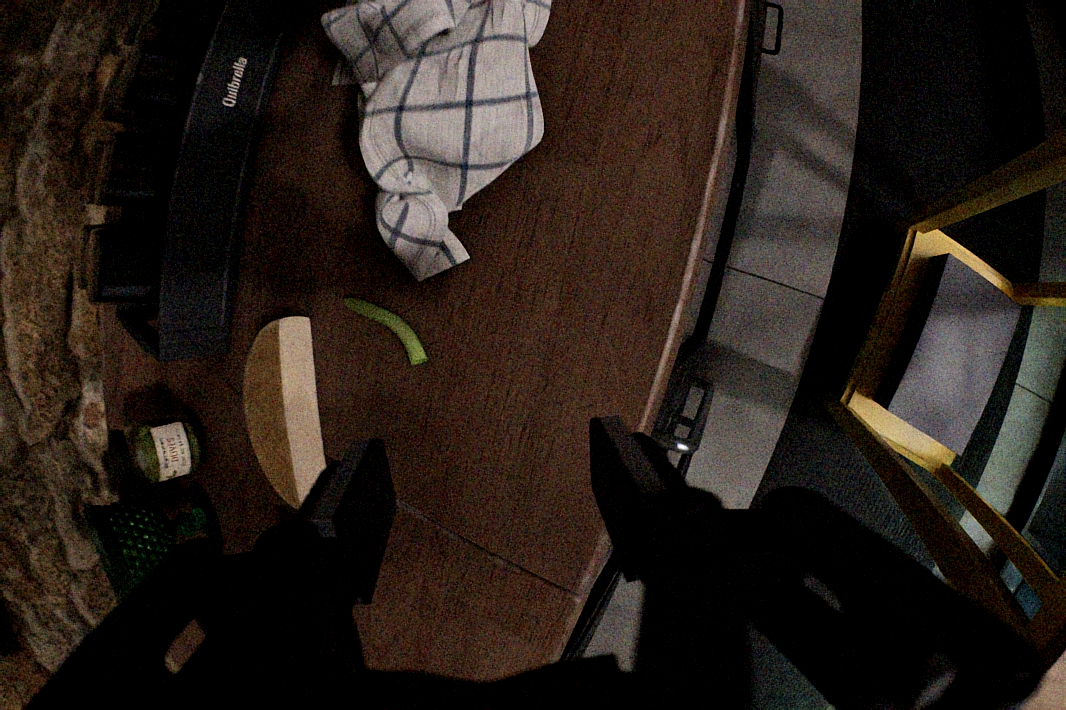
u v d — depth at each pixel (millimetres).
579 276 211
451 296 244
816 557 54
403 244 214
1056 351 576
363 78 210
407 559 289
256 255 323
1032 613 461
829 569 51
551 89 203
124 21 257
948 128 652
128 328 333
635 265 199
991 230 646
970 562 215
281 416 283
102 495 436
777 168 889
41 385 311
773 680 1018
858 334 858
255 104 292
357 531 82
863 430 594
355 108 259
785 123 858
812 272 893
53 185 270
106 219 332
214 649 59
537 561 243
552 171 209
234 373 360
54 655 310
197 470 440
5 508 276
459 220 235
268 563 60
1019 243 604
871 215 801
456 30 170
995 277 570
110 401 390
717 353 1019
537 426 232
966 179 657
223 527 430
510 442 240
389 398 273
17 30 126
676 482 85
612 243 202
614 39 184
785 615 64
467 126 180
